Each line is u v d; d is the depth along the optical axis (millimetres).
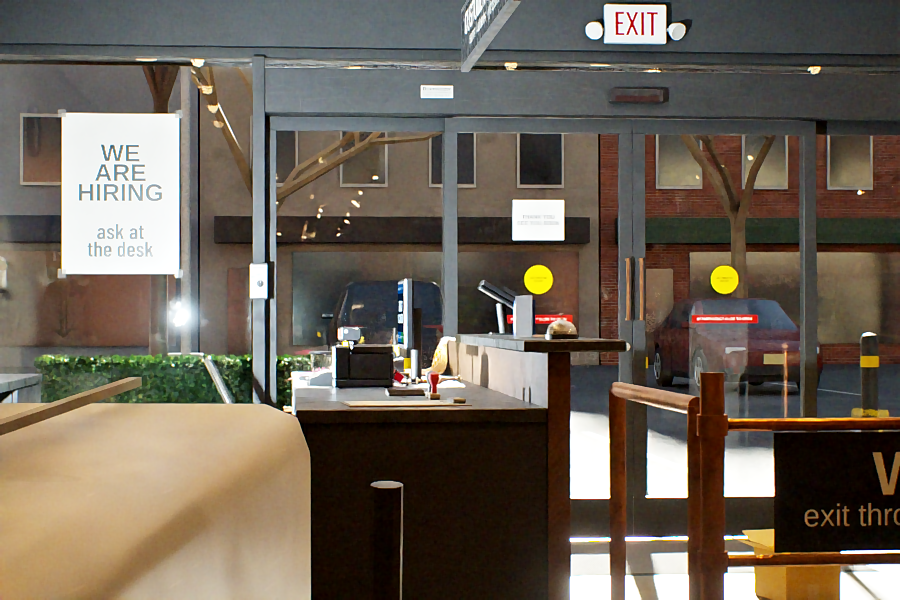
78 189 8572
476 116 8741
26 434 100
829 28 8851
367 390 5436
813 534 3334
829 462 3339
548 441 4348
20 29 8469
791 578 6833
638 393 3926
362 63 10188
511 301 5867
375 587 1575
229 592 91
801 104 8802
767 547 6806
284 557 107
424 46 8655
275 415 114
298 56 8635
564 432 4351
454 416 4325
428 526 4320
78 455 91
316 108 8570
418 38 8652
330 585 4295
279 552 106
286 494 108
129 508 77
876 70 10517
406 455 4317
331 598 4295
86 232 8573
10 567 63
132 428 103
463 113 8640
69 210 8567
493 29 5628
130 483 82
